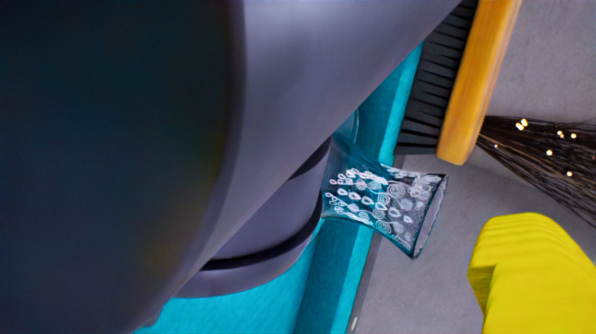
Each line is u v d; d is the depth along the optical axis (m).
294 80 0.111
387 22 0.137
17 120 0.109
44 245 0.114
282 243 0.201
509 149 3.981
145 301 0.112
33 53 0.105
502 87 4.149
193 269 0.111
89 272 0.113
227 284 0.195
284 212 0.195
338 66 0.124
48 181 0.110
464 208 4.040
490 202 4.111
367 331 3.352
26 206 0.113
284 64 0.107
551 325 0.082
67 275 0.114
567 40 3.989
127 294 0.112
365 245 0.976
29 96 0.107
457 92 0.888
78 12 0.102
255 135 0.105
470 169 4.284
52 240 0.113
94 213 0.110
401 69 0.871
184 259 0.108
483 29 0.858
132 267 0.111
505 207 4.102
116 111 0.104
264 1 0.100
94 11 0.101
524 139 4.019
